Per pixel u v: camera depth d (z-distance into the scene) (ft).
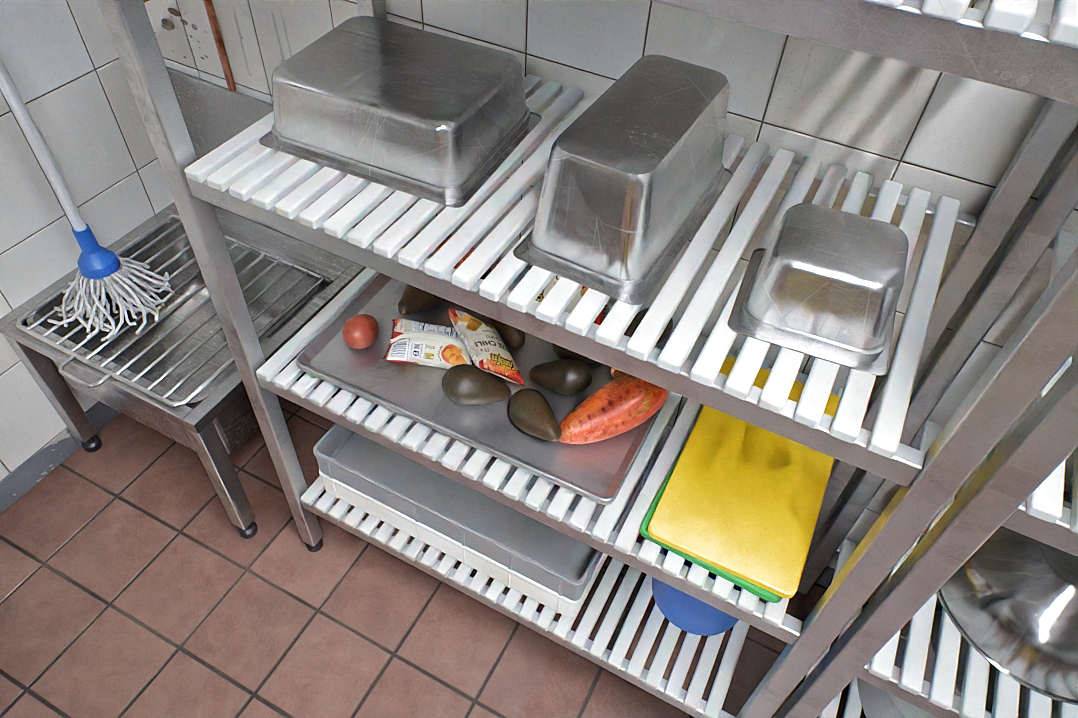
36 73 5.043
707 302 2.920
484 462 4.004
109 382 5.099
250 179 3.325
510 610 4.875
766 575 3.526
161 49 5.496
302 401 4.347
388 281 4.846
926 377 4.020
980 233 3.385
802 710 3.893
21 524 6.035
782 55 3.485
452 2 4.110
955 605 3.515
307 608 5.664
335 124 3.289
